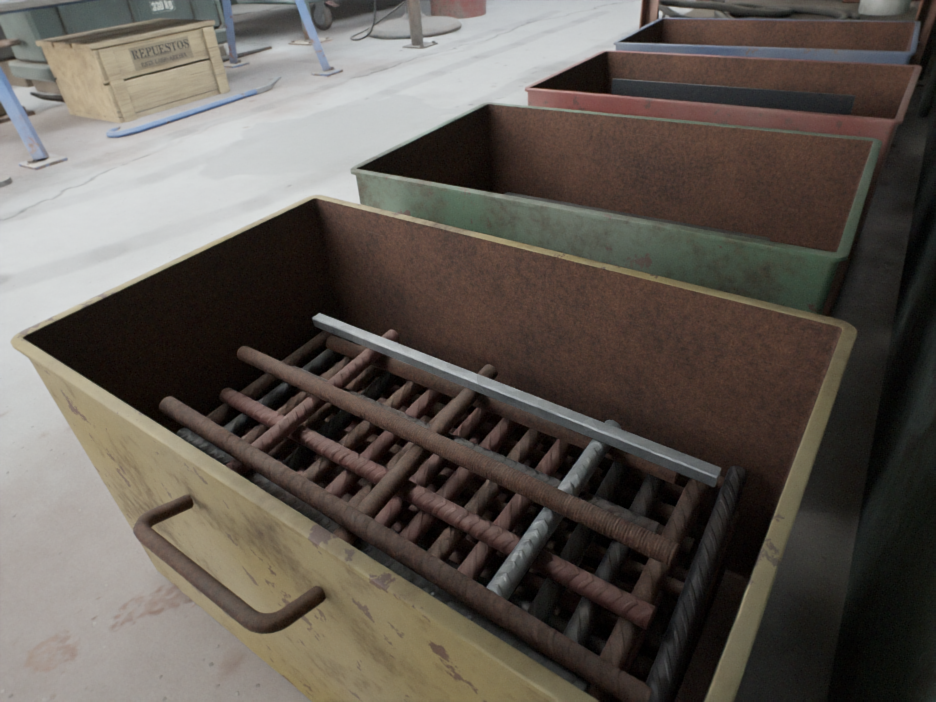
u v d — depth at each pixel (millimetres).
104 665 452
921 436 383
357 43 2627
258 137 1557
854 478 547
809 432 268
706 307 371
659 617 375
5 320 879
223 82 1988
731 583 468
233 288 495
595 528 334
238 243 486
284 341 558
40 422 687
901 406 489
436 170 703
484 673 217
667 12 1408
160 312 449
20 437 668
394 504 398
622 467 411
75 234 1120
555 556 344
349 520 344
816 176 601
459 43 2465
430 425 423
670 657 307
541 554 345
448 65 2128
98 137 1658
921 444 375
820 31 1067
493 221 530
